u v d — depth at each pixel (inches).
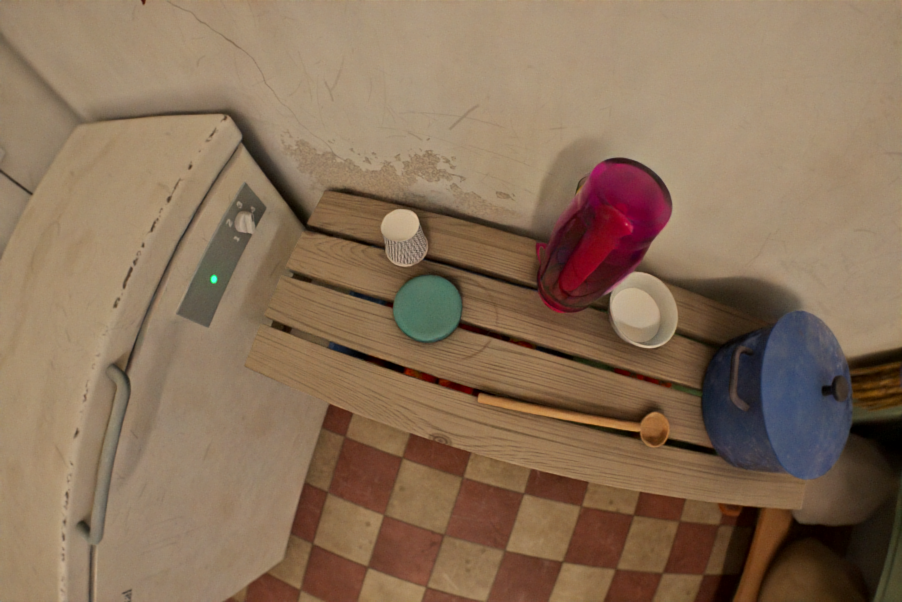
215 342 18.22
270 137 17.23
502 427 15.96
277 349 17.11
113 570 9.91
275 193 20.26
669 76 8.13
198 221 14.51
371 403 16.31
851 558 23.94
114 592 9.56
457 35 9.29
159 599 13.11
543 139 12.88
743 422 12.45
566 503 37.55
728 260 15.24
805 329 11.73
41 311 10.42
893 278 9.22
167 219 12.33
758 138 8.42
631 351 16.98
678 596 32.37
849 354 17.25
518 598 33.81
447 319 16.97
